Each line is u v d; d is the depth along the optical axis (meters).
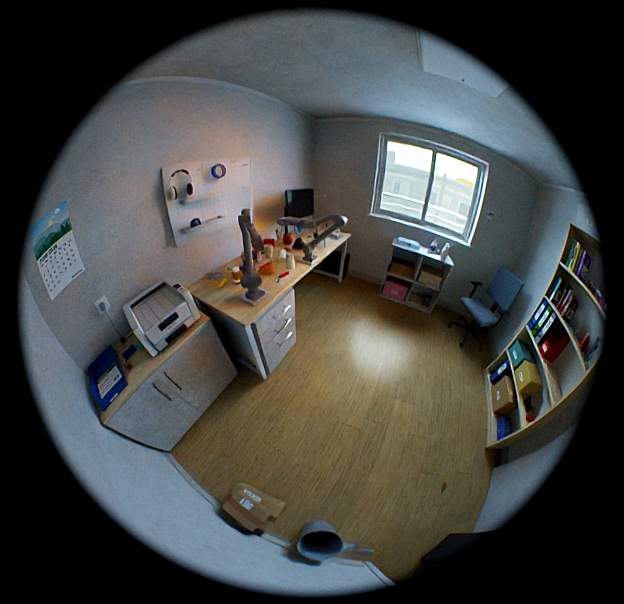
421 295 2.282
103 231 0.431
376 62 0.292
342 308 2.088
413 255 2.051
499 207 1.086
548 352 0.439
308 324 1.865
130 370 0.550
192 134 0.619
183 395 0.805
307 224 1.210
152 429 0.573
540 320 0.599
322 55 0.298
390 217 2.022
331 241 1.823
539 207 0.605
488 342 1.603
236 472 0.736
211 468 0.716
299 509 0.574
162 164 0.580
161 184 0.647
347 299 2.230
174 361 0.722
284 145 1.370
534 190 0.582
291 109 1.140
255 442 0.934
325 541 0.355
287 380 1.351
